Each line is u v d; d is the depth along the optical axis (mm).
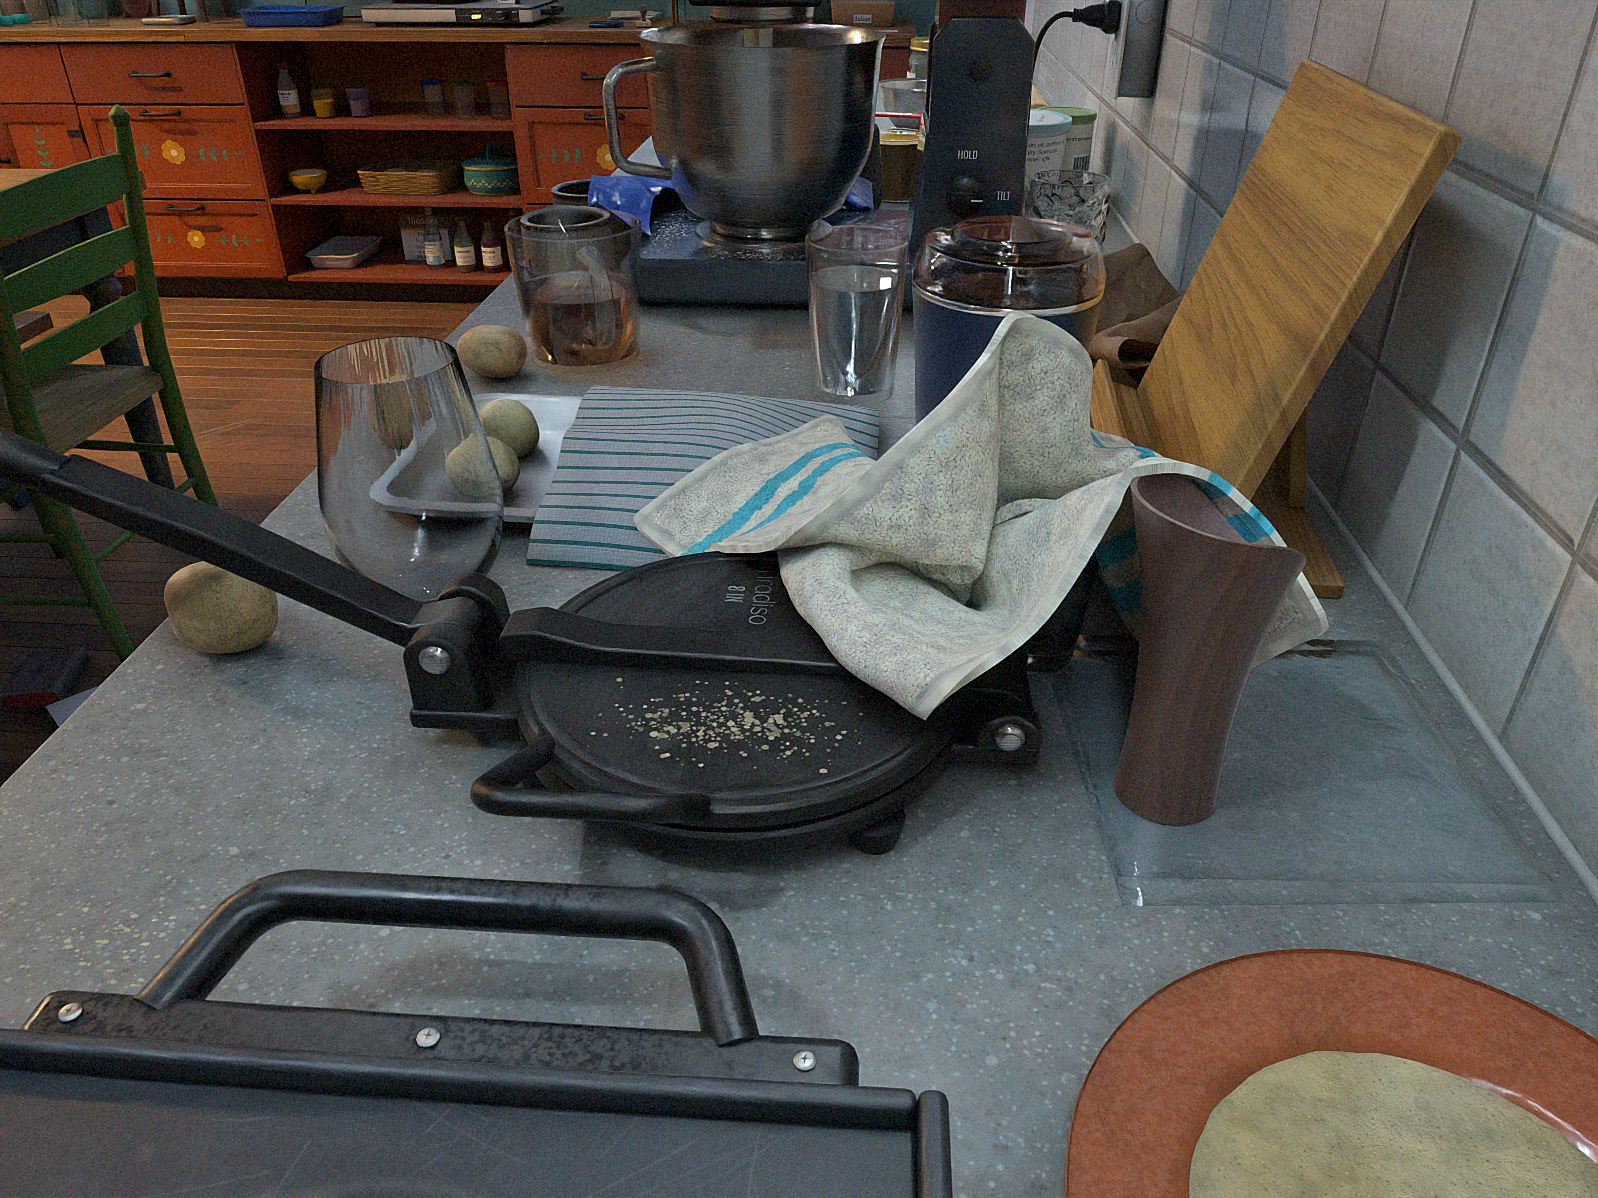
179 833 455
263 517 2612
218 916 343
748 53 915
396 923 351
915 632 479
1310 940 412
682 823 421
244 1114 293
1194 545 387
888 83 1811
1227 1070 347
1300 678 551
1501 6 521
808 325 999
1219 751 449
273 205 3813
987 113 967
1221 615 403
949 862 445
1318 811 470
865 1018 382
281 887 351
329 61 3982
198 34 3509
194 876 435
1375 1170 322
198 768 489
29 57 3589
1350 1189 317
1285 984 372
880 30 3455
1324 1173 322
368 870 439
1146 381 787
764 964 402
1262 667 559
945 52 944
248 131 3672
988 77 952
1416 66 604
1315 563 627
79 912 418
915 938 412
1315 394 731
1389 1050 355
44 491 463
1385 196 507
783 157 966
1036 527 490
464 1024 320
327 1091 300
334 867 440
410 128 3642
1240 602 398
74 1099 296
